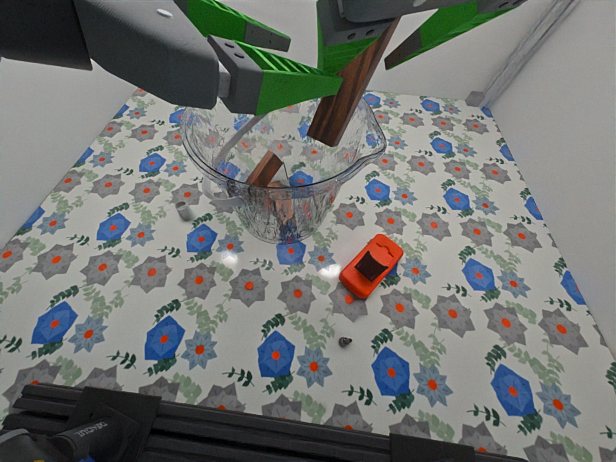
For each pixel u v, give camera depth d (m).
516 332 0.458
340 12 0.105
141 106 0.773
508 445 0.373
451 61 0.754
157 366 0.409
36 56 0.096
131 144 0.683
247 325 0.447
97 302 0.460
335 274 0.504
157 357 0.416
